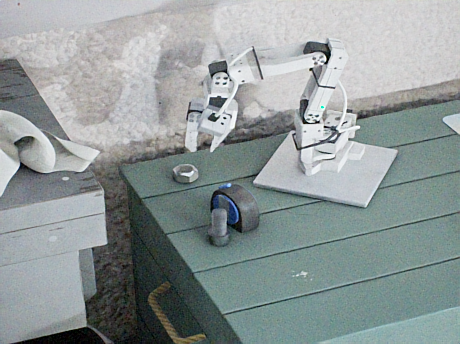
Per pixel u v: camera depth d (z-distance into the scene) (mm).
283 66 1769
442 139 2022
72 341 2080
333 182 1898
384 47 2099
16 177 1568
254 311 1654
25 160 1562
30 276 1613
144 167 1948
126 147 2037
